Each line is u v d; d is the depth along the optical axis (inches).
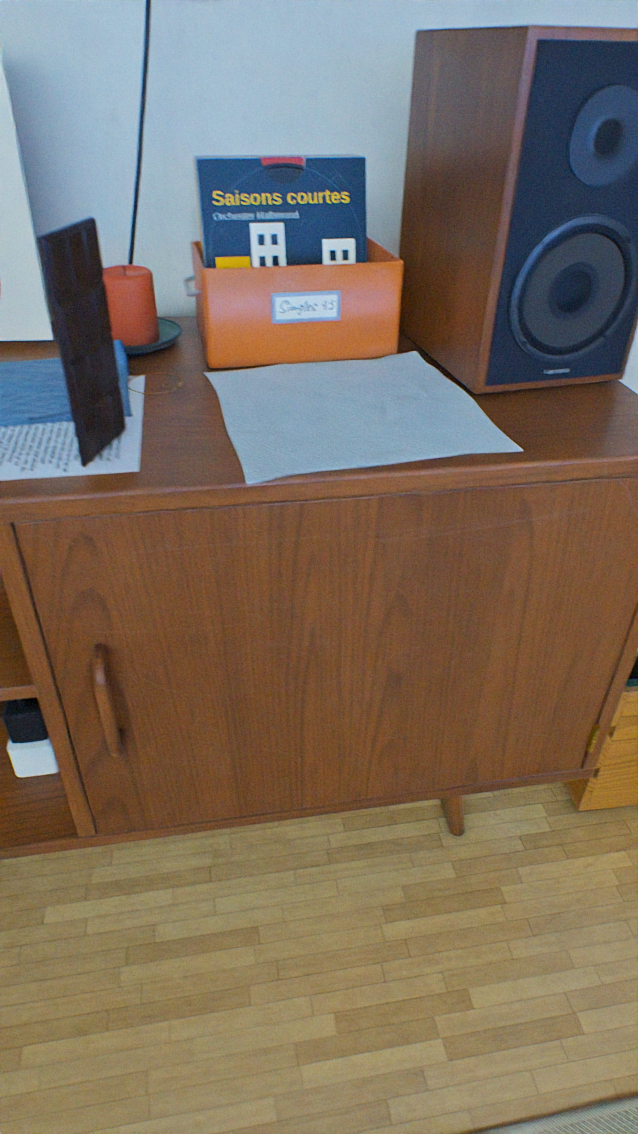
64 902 36.44
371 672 28.23
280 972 33.85
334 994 33.09
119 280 29.55
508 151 23.13
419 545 25.05
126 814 30.61
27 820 31.77
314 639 26.72
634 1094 30.09
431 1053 31.21
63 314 20.09
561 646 29.25
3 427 25.10
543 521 25.38
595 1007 32.82
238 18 31.54
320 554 24.54
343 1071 30.60
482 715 30.89
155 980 33.47
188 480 22.25
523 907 36.62
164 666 26.22
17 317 31.09
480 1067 30.80
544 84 22.08
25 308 30.93
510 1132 28.72
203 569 24.07
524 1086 30.26
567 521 25.57
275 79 33.05
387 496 23.67
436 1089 30.12
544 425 26.00
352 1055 31.09
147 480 22.21
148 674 26.31
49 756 33.19
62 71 31.55
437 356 30.44
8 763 34.28
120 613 24.52
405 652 27.92
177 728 28.17
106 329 22.52
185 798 30.67
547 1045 31.53
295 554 24.36
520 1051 31.32
